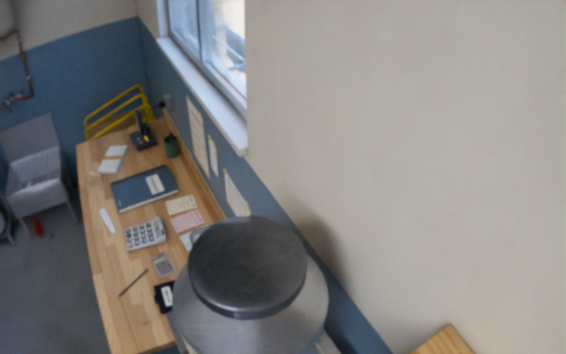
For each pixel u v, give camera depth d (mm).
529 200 299
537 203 290
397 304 570
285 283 501
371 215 576
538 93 258
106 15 2238
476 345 409
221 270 515
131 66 2573
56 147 2600
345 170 608
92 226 1521
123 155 1893
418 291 510
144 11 2052
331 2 494
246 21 775
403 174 478
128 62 2542
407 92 423
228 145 1175
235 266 520
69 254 2371
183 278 579
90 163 1866
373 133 511
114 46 2410
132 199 1625
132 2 2277
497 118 313
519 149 297
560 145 250
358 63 490
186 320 534
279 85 731
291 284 502
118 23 2321
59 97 2403
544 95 252
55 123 2500
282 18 634
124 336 1136
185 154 1855
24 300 2028
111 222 1538
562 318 272
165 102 1851
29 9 1895
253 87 854
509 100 292
